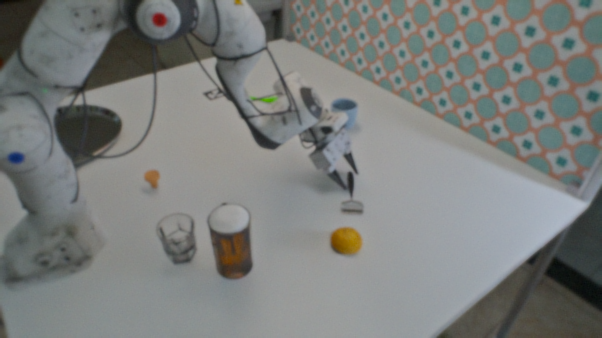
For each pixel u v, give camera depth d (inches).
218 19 30.27
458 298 34.75
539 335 70.39
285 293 34.94
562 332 70.86
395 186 45.73
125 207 42.73
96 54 29.52
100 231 38.48
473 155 50.33
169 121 55.50
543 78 43.98
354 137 53.04
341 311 33.68
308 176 46.91
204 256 37.90
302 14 72.52
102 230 38.90
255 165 48.36
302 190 45.06
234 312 33.51
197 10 29.03
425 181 46.45
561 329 71.29
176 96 60.77
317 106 38.62
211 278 36.04
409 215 42.27
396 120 56.31
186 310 33.60
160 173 47.04
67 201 34.22
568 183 44.86
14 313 33.23
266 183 45.89
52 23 27.08
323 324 32.77
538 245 39.75
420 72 56.63
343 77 66.09
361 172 47.56
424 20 53.11
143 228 40.49
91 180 45.97
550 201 44.12
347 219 41.74
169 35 27.99
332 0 65.25
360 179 46.60
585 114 41.98
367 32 61.77
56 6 26.95
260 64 69.48
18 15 188.93
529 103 46.16
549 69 43.17
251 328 32.44
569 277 79.73
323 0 66.91
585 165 43.79
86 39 28.03
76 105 56.75
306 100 37.97
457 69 51.87
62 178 33.04
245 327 32.50
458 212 42.68
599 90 40.20
